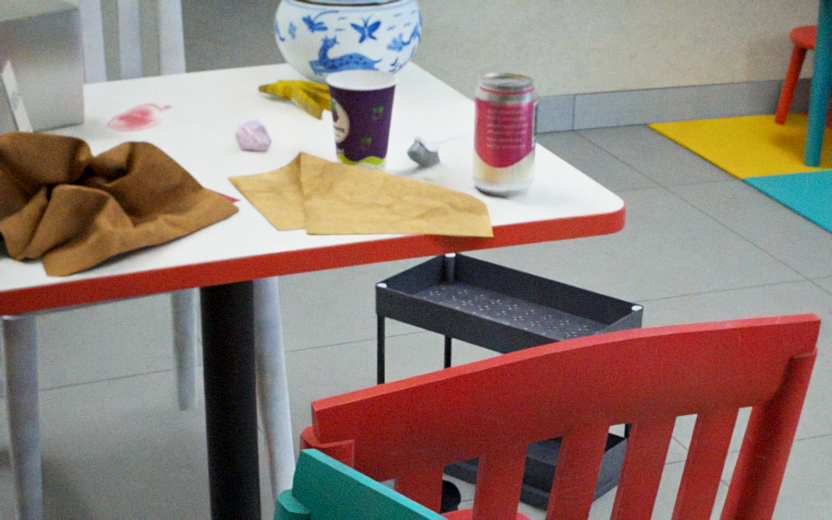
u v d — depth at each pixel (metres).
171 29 2.634
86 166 1.675
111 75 3.974
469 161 1.880
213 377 2.012
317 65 2.076
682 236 3.864
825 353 3.312
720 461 1.328
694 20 4.579
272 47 4.116
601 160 4.347
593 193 1.797
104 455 2.819
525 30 4.384
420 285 2.840
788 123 4.715
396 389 1.132
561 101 4.519
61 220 1.584
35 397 2.349
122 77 2.643
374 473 1.167
